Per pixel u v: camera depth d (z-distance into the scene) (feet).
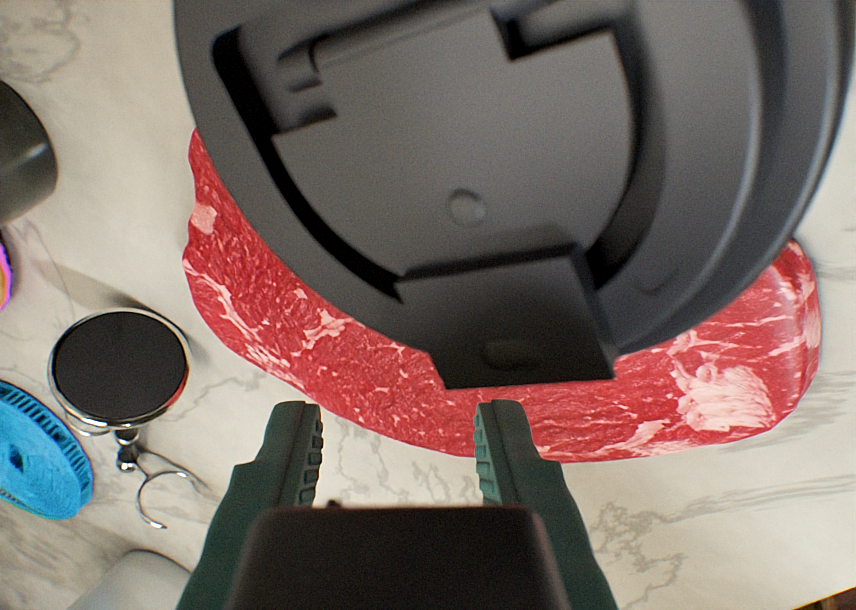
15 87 1.319
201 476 1.748
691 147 0.281
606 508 1.269
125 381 1.402
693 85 0.269
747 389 0.972
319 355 1.272
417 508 0.300
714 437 1.034
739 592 1.246
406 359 1.186
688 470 1.155
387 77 0.317
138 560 2.030
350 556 0.270
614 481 1.230
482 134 0.313
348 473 1.512
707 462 1.133
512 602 0.248
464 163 0.324
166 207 1.322
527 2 0.279
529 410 1.147
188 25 0.345
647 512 1.236
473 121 0.312
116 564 2.060
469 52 0.297
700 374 0.986
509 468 0.560
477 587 0.255
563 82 0.288
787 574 1.183
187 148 1.229
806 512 1.106
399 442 1.398
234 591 0.257
